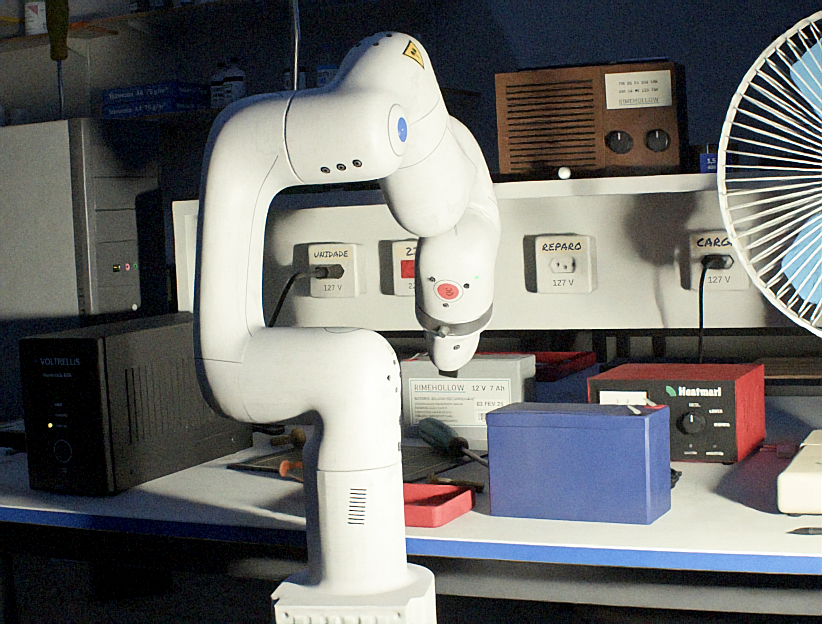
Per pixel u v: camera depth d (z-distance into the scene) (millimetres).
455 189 1253
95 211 1774
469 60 4317
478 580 1220
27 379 1416
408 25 4393
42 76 5023
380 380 1091
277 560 1306
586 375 2191
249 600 3867
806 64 1175
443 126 1221
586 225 1683
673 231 1638
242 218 1157
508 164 1632
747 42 3949
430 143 1215
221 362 1125
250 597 3897
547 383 2120
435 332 1368
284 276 1864
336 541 1096
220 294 1139
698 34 4008
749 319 1609
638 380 1434
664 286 1649
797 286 1207
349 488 1090
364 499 1092
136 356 1437
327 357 1091
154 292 1892
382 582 1100
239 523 1258
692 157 1584
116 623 3674
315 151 1120
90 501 1381
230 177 1147
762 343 4012
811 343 3950
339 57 4505
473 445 1611
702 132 4031
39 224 1793
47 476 1416
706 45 4001
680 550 1085
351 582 1096
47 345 1400
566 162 1604
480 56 4301
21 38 4801
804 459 1209
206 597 3912
